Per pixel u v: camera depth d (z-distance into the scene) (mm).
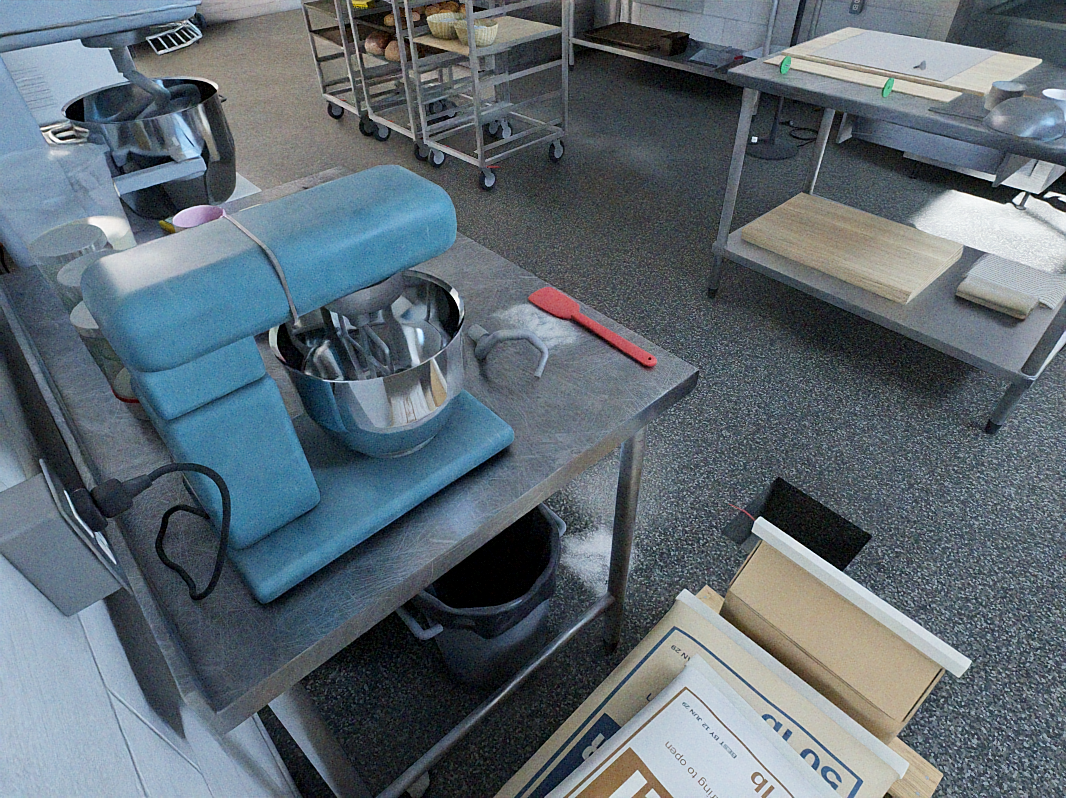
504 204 3389
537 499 822
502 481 808
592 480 1954
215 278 527
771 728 892
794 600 1096
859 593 1020
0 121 1246
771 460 1995
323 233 577
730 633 1112
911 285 2174
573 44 5028
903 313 2135
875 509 1844
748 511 1912
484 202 3413
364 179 653
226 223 587
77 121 1376
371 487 757
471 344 1023
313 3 3998
